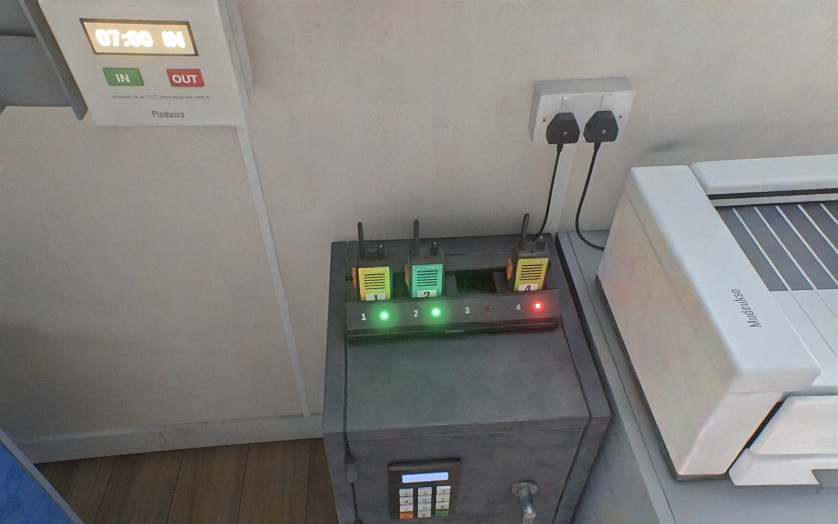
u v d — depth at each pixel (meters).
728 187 0.892
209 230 1.145
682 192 0.877
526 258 0.952
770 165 0.915
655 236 0.844
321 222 1.151
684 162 1.120
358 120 1.005
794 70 1.012
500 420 0.900
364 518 1.092
